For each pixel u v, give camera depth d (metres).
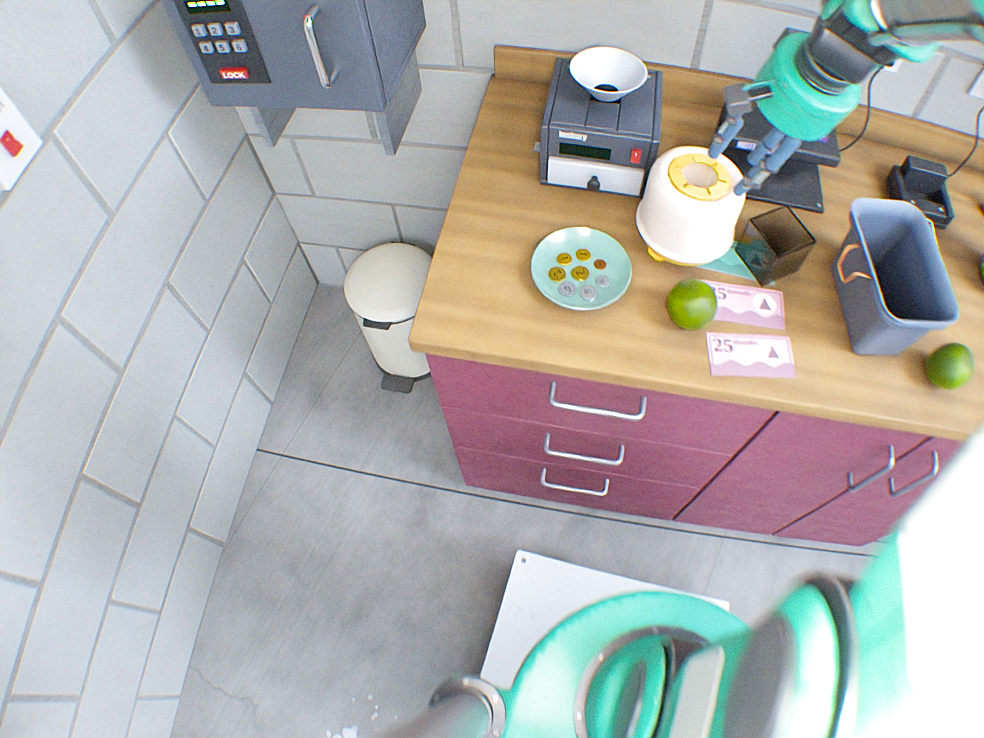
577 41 1.041
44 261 0.888
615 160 0.913
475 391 1.033
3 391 0.837
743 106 0.547
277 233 1.692
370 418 1.807
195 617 1.518
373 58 0.866
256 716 1.437
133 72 0.992
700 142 1.034
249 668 1.495
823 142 0.895
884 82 0.931
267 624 1.549
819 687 0.196
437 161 1.407
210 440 1.513
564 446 1.186
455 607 1.555
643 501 1.420
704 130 1.048
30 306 0.873
